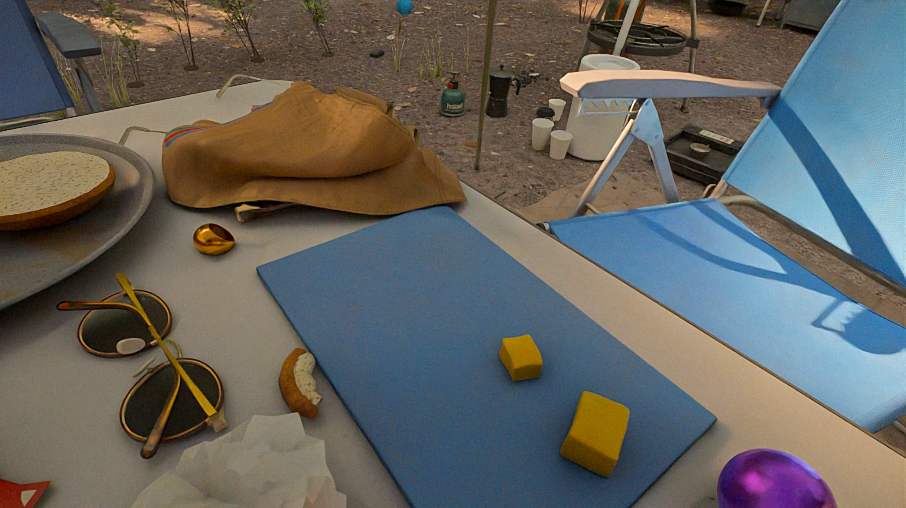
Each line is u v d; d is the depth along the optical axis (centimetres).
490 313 30.2
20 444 22.7
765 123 94.1
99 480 21.6
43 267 31.4
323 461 19.5
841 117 86.2
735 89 86.5
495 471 22.4
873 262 80.8
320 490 18.2
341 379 25.8
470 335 28.7
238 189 39.5
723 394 27.2
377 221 38.3
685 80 79.7
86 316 28.4
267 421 20.5
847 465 24.2
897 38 79.0
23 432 23.2
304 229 36.9
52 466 22.0
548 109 213.5
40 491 20.8
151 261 33.2
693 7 214.2
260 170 38.1
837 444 25.1
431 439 23.4
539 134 197.6
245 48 283.6
